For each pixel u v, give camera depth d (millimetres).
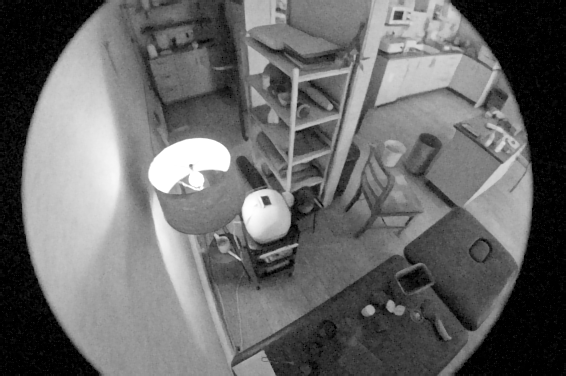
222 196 999
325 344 1058
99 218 595
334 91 1592
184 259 1537
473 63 3744
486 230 1401
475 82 3876
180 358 741
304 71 1246
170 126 3499
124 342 466
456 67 4100
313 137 1880
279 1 9465
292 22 1718
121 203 800
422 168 2709
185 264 1506
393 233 2274
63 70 574
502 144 1770
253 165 2918
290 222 1420
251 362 1007
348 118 1575
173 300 959
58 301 313
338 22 1294
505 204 2497
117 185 820
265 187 2550
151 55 3256
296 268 2046
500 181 2758
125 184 915
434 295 1198
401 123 3576
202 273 1858
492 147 1884
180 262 1387
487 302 1117
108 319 448
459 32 4082
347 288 1261
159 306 777
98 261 509
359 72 1313
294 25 1711
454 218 1482
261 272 1822
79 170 564
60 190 446
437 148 2436
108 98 1032
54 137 472
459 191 2298
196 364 867
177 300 1015
